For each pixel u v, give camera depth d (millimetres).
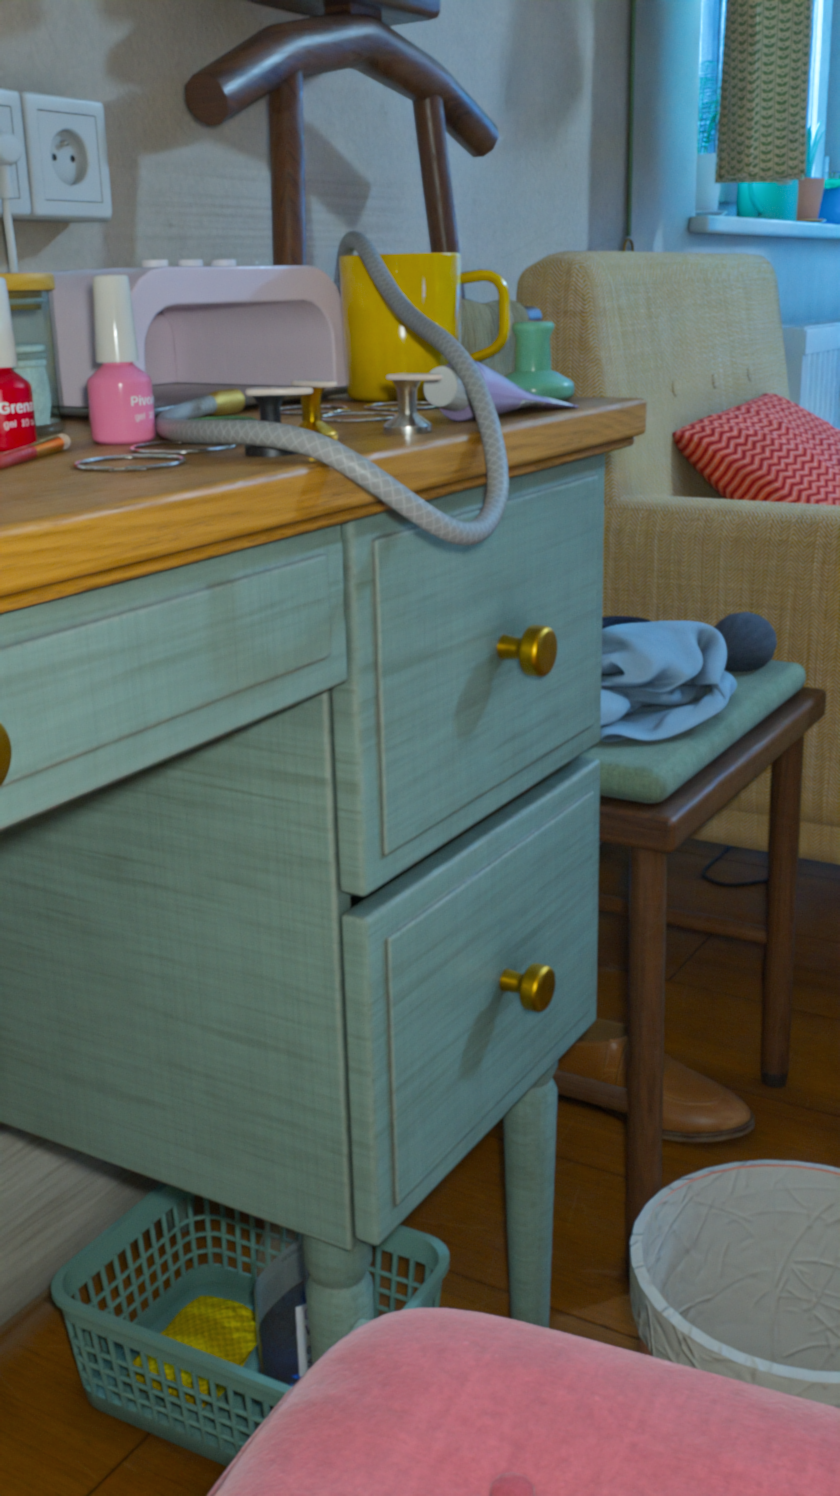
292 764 761
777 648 1561
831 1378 800
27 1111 960
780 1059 1547
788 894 1490
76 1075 923
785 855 1477
